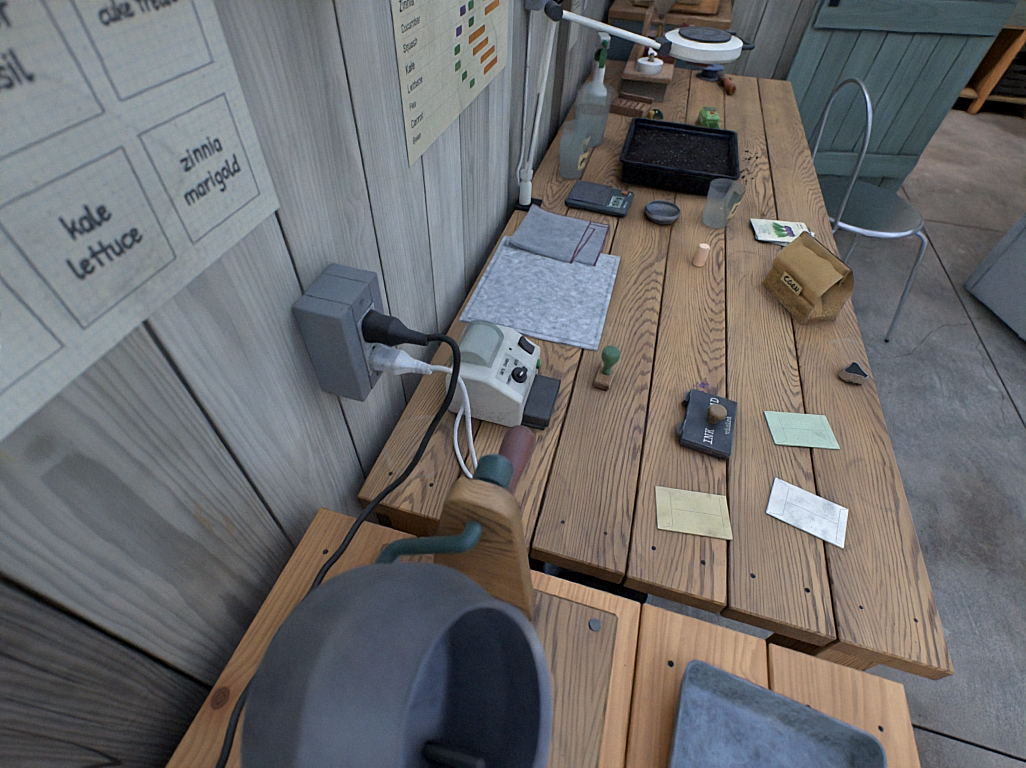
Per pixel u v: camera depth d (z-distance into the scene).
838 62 2.211
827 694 0.438
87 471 0.295
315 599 0.264
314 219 0.451
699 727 0.415
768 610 0.552
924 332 2.062
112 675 0.348
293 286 0.444
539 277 0.941
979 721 1.150
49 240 0.247
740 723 0.418
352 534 0.517
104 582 0.324
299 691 0.218
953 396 1.827
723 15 1.792
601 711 0.407
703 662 0.416
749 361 0.813
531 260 0.978
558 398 0.748
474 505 0.320
